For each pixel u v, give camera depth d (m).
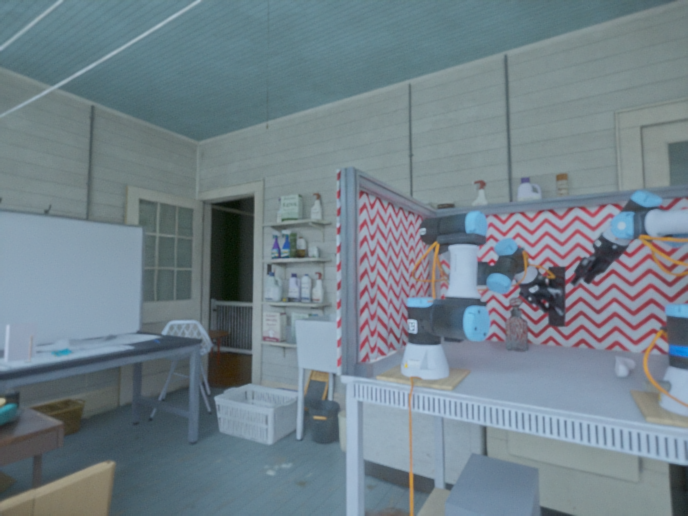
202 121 3.693
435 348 0.980
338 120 3.294
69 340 2.402
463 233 0.926
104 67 2.751
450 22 2.277
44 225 2.496
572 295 1.459
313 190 3.391
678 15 2.124
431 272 1.713
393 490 2.010
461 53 2.590
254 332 3.636
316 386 3.123
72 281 2.627
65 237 2.600
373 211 1.256
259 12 2.187
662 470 1.480
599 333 1.405
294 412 2.791
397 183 2.963
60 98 3.094
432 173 2.819
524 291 1.130
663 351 1.301
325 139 3.355
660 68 2.151
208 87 3.039
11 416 1.066
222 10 2.170
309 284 3.247
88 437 2.699
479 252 1.654
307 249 3.386
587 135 2.317
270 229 3.633
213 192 4.071
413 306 1.001
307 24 2.291
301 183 3.468
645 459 1.508
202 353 3.436
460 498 1.174
